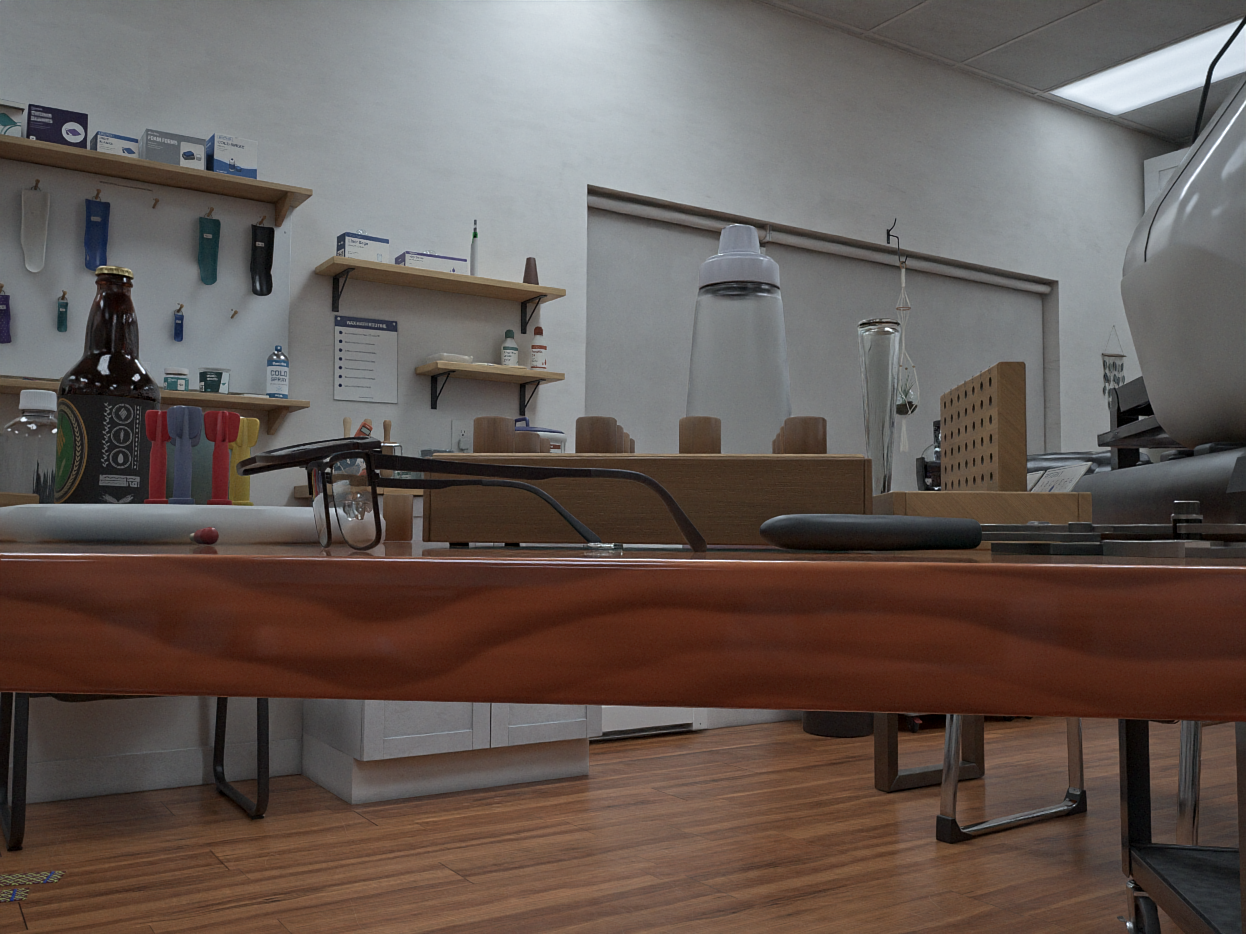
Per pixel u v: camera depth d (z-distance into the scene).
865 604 0.329
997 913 2.305
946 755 2.875
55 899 2.345
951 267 5.436
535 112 4.168
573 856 2.680
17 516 0.675
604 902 2.348
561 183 4.214
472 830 2.906
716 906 2.329
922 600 0.327
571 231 4.228
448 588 0.342
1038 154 5.773
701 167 4.579
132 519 0.650
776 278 0.952
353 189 3.771
